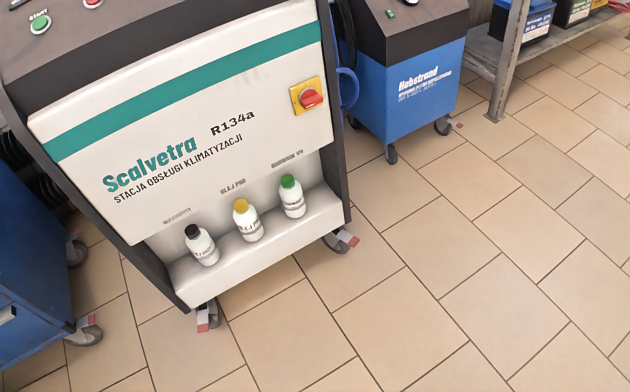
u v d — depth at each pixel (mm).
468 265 1096
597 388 805
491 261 1093
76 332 969
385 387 905
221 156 686
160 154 610
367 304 1061
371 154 1451
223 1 526
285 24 577
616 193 1181
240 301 1116
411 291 1069
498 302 1007
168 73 528
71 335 971
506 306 995
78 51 458
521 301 997
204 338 1049
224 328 1063
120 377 988
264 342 1023
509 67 1287
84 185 564
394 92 1141
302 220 967
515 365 887
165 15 495
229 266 915
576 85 1604
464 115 1540
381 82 1118
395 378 917
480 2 1941
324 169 1000
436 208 1248
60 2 467
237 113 643
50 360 1035
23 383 986
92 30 464
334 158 884
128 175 601
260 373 967
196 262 921
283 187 902
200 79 562
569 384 828
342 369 950
